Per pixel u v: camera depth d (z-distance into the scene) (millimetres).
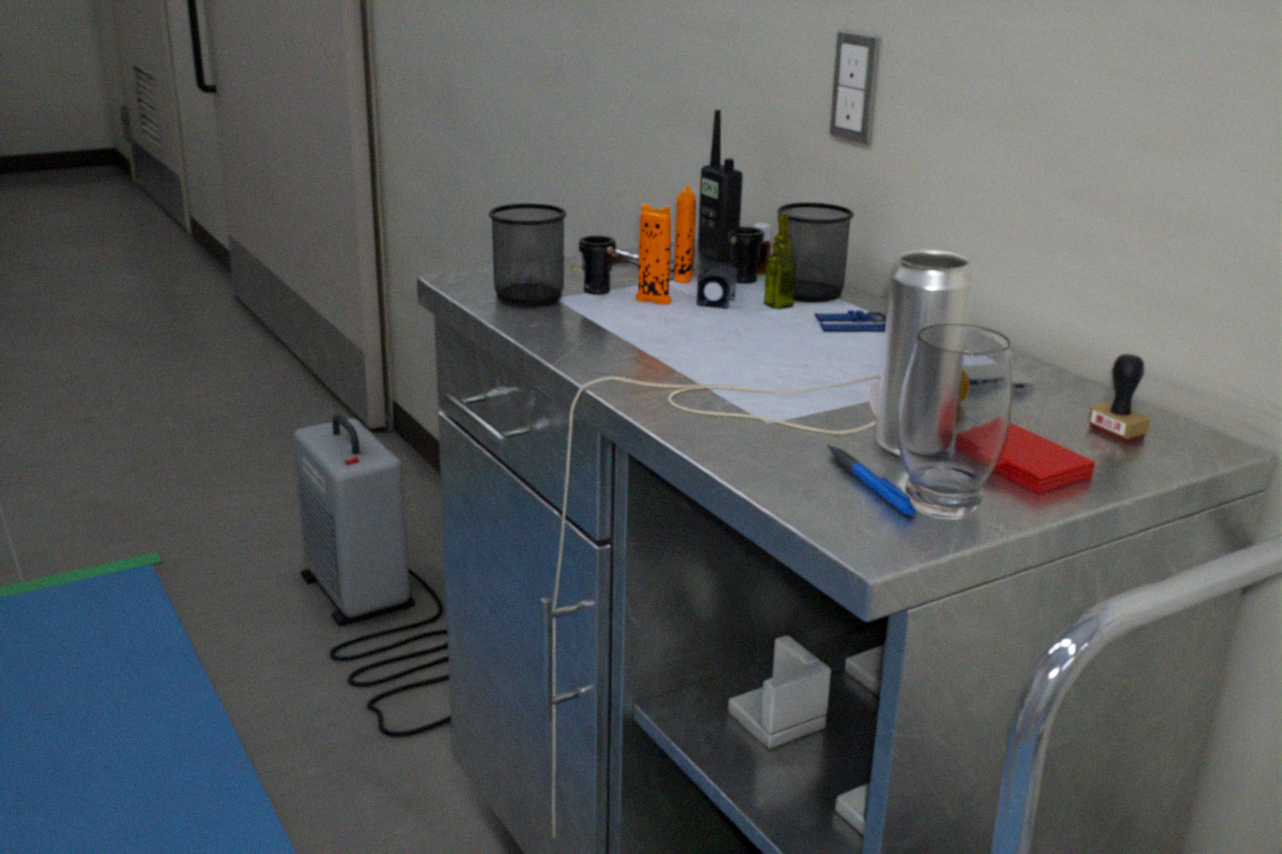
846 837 1183
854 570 902
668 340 1346
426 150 2664
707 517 1331
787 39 1580
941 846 1048
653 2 1823
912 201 1442
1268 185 1070
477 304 1447
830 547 931
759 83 1645
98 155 5941
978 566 942
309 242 3299
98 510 2739
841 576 914
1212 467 1076
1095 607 811
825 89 1535
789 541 962
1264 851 1196
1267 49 1049
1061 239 1269
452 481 1624
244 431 3145
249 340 3761
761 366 1279
